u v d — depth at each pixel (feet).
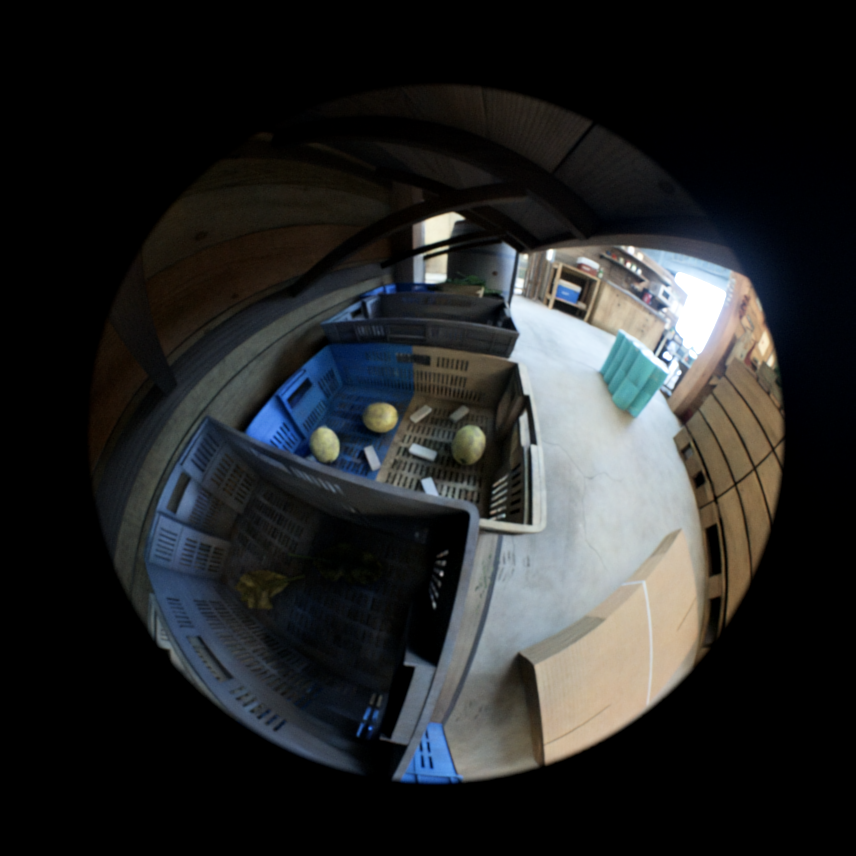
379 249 2.415
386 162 0.728
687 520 1.080
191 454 0.576
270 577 0.712
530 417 1.071
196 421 0.741
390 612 0.767
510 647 0.857
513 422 1.338
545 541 1.494
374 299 2.222
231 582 0.603
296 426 1.427
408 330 2.689
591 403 2.823
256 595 0.585
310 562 0.903
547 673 0.455
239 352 1.053
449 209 0.670
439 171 0.810
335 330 1.585
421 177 1.111
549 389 2.986
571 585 1.157
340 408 1.791
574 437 2.312
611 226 0.311
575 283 6.873
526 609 1.091
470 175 0.710
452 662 0.568
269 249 0.795
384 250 2.558
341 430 1.611
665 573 0.632
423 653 0.274
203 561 0.479
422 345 1.624
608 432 2.381
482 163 0.314
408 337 1.556
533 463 0.835
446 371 1.644
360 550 0.943
